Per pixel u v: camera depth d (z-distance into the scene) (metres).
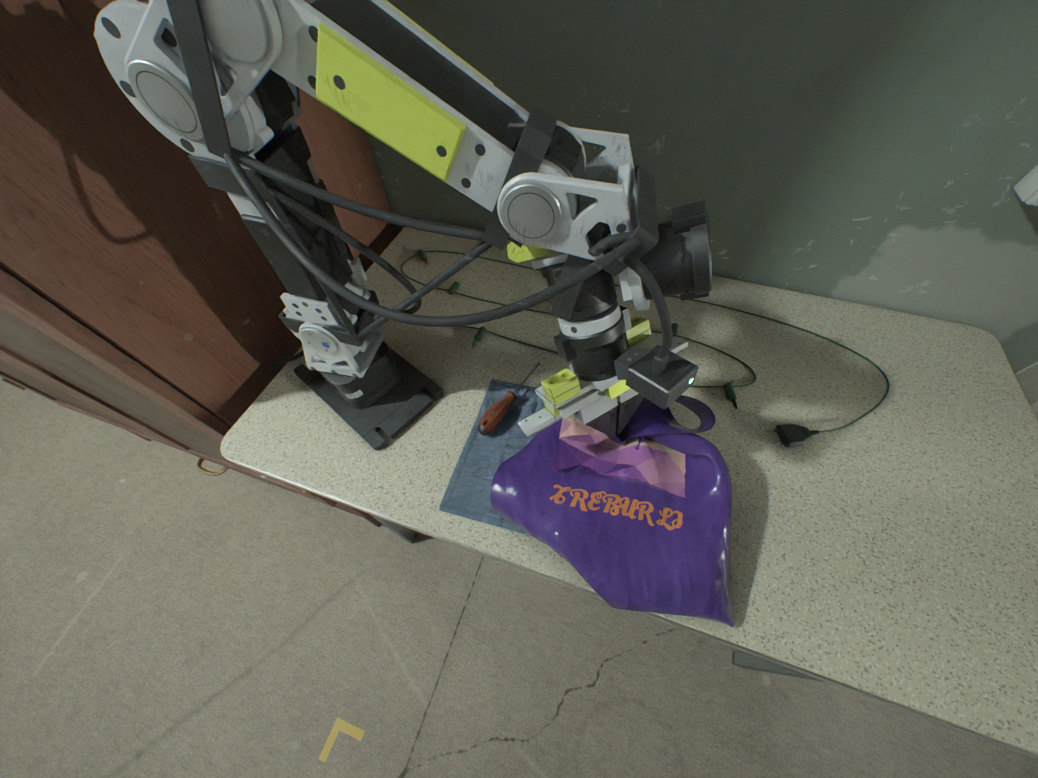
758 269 0.673
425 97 0.206
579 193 0.228
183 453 1.315
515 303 0.238
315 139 0.592
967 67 0.413
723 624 0.393
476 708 0.926
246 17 0.185
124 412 0.798
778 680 0.951
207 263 0.489
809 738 0.890
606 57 0.505
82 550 1.139
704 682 0.950
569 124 0.584
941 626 0.390
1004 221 0.509
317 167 0.609
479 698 0.936
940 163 0.483
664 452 0.444
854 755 0.873
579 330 0.328
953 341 0.605
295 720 0.917
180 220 0.447
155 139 0.405
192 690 0.951
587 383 0.359
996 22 0.384
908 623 0.392
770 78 0.471
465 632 1.014
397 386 0.552
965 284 0.586
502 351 0.602
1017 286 0.566
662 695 0.936
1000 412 0.531
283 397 0.557
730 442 0.509
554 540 0.392
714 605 0.370
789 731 0.897
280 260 0.331
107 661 0.986
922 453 0.498
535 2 0.484
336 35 0.190
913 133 0.469
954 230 0.535
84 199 0.366
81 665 0.981
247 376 0.588
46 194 0.342
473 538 0.443
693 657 0.979
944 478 0.479
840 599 0.405
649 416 0.438
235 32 0.191
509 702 0.932
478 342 0.613
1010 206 0.495
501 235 0.264
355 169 0.687
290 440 0.517
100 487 1.249
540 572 0.424
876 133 0.480
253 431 0.525
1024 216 0.499
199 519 1.188
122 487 1.248
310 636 1.012
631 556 0.385
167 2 0.184
